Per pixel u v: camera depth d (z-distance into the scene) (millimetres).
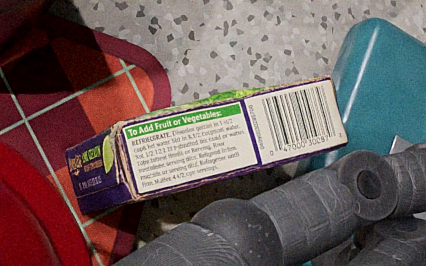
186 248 178
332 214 197
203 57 392
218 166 307
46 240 243
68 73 366
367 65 387
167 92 381
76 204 360
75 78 367
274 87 319
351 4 423
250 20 402
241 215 187
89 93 368
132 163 296
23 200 244
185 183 302
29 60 361
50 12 370
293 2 411
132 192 295
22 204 243
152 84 379
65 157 359
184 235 182
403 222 226
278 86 320
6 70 357
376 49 389
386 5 430
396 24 431
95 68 371
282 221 191
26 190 247
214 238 182
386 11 429
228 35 397
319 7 416
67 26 369
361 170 205
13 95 357
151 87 379
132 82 376
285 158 317
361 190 202
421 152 216
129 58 377
